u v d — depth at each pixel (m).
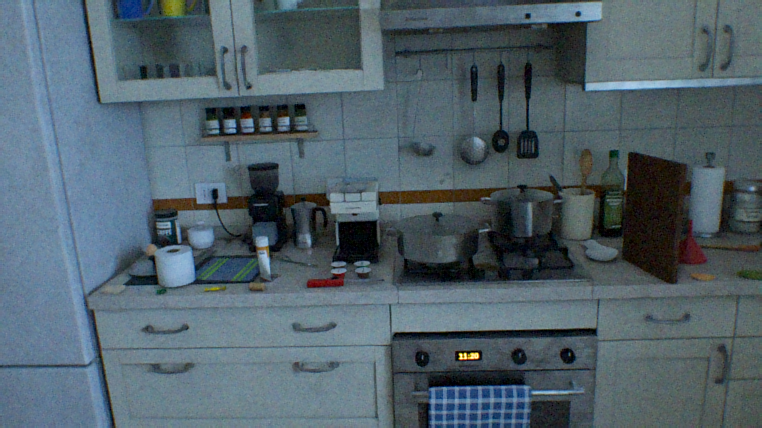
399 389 1.782
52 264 1.714
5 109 1.603
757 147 2.129
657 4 1.722
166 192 2.281
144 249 2.205
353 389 1.827
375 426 1.848
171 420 1.880
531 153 2.110
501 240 2.104
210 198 2.268
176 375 1.845
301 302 1.728
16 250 1.709
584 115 2.131
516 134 2.160
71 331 1.768
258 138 2.134
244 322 1.778
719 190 2.023
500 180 2.207
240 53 1.808
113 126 1.998
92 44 1.822
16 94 1.590
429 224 1.839
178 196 2.283
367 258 1.933
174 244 2.202
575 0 1.594
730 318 1.701
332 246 2.145
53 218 1.677
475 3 1.617
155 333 1.760
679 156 2.152
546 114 2.137
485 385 1.764
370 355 1.786
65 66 1.721
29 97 1.591
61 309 1.751
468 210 2.242
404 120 2.167
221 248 2.180
